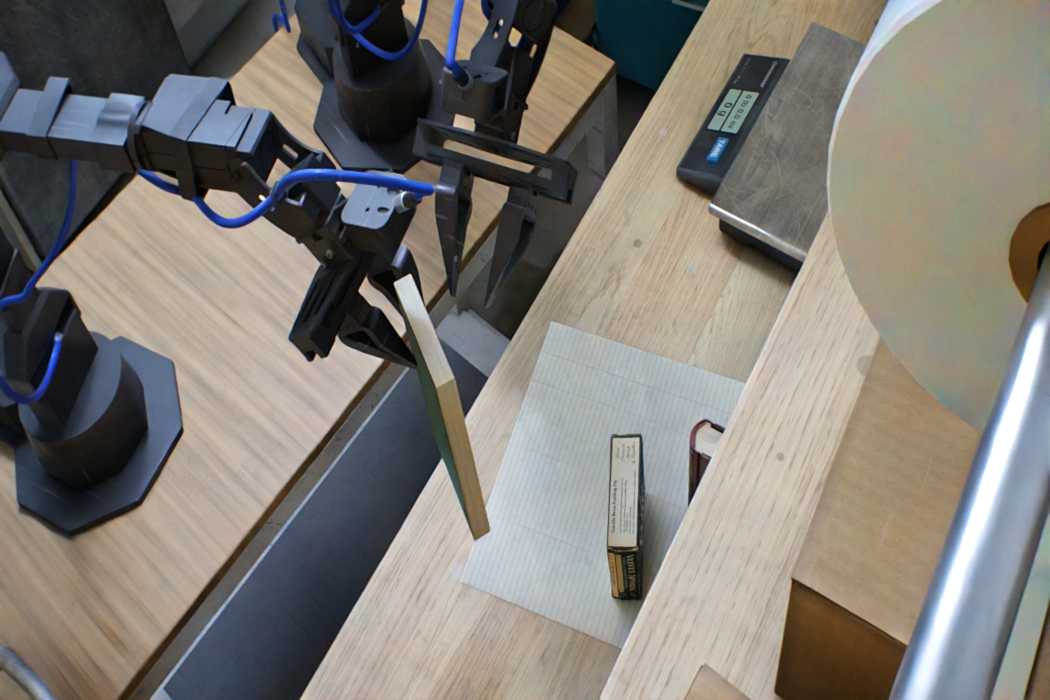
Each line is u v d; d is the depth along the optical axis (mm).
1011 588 306
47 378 1121
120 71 2660
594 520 1195
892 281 423
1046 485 321
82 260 1447
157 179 946
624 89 2769
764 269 1333
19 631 1194
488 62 946
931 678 295
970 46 341
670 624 623
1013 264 380
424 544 1207
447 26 1586
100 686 1152
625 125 2709
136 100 912
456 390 878
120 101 913
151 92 2767
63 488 1266
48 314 1172
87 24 2534
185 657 2006
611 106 1549
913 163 382
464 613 1162
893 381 554
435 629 1157
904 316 431
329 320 912
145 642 1171
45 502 1260
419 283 970
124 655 1166
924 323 426
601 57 1518
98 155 904
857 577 507
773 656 607
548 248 2549
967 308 408
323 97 1531
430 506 1229
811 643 536
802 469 660
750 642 613
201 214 1462
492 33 947
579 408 1267
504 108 889
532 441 1253
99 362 1253
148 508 1251
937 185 382
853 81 377
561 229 2573
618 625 1134
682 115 1472
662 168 1431
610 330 1316
